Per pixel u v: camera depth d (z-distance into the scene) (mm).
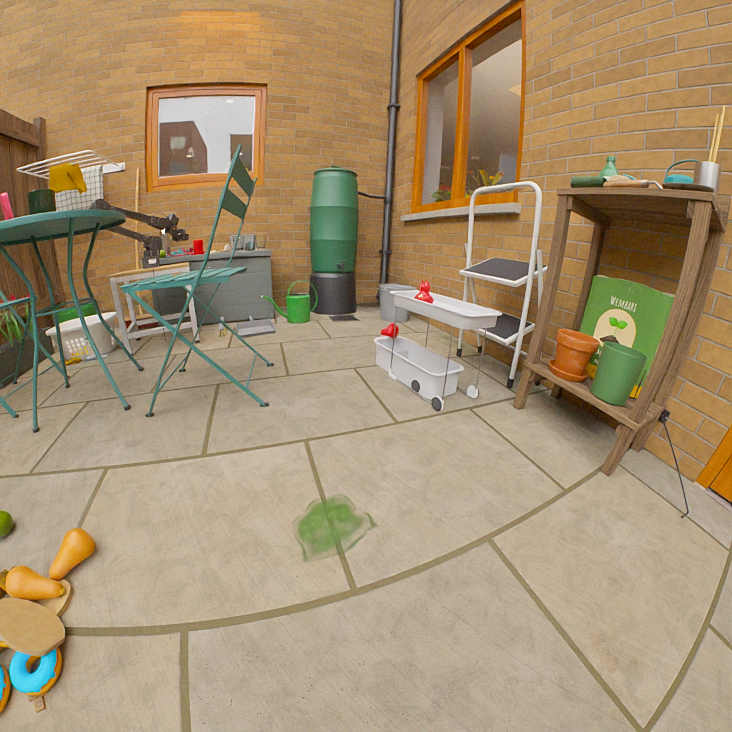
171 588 377
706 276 482
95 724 148
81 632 254
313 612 386
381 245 2544
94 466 596
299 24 1342
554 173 928
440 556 493
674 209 445
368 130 1997
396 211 2318
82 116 1102
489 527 550
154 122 1406
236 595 393
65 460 588
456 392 1123
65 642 226
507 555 483
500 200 1287
